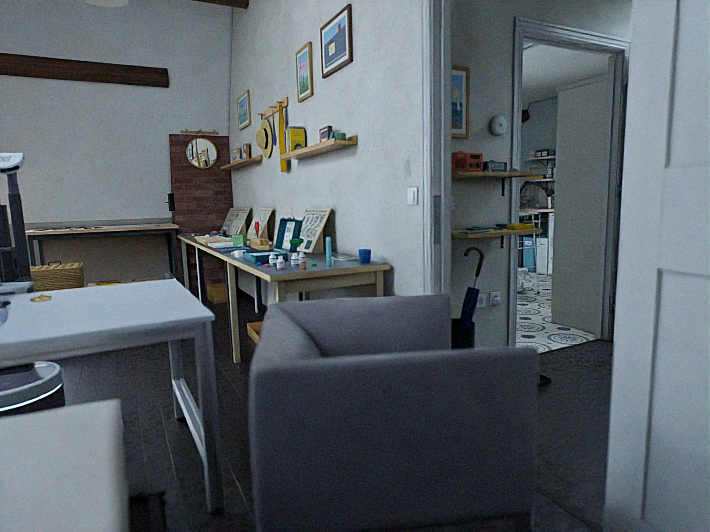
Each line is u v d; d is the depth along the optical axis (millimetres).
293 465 1066
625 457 1258
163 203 5530
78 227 5036
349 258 2569
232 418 2379
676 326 1101
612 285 3398
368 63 2456
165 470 1928
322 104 3021
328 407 1058
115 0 2814
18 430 958
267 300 4603
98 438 948
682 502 1118
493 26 2644
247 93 4494
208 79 5026
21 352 1309
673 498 1140
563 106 3719
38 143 4669
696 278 1047
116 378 2986
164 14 4550
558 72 5406
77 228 4914
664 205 1100
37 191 4892
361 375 1061
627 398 1238
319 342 1592
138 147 5086
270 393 1040
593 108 3493
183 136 5216
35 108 4506
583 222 3655
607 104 3281
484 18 2609
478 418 1109
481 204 2757
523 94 6522
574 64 5094
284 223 2827
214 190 5437
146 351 3522
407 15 2111
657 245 1124
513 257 2915
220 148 5414
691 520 1099
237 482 1830
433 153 2041
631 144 1173
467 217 2720
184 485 1820
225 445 2116
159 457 2029
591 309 3662
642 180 1150
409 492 1113
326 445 1068
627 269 1210
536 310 4442
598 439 2075
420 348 1675
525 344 3433
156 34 4609
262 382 1037
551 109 6784
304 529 1094
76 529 669
